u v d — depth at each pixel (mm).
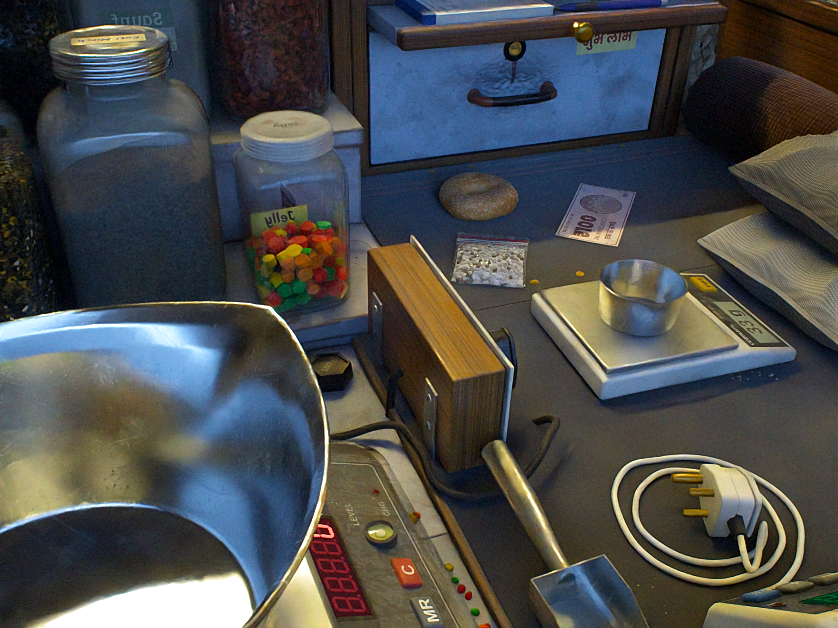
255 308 401
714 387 678
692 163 1061
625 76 1080
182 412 402
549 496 574
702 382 684
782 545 537
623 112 1109
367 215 921
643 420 642
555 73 1041
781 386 682
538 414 646
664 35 1068
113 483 418
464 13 867
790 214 729
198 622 368
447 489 568
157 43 613
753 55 1237
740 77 1029
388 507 502
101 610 372
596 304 723
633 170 1039
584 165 1049
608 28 911
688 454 612
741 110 1003
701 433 631
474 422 563
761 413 652
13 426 395
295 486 338
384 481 524
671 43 1076
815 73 1135
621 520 552
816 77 1135
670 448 617
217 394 397
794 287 723
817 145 732
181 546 403
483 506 564
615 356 660
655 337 683
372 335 709
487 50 993
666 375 662
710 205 961
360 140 811
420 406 613
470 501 563
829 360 713
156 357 400
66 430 405
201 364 399
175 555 398
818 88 954
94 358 398
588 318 705
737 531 521
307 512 300
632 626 476
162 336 399
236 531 396
